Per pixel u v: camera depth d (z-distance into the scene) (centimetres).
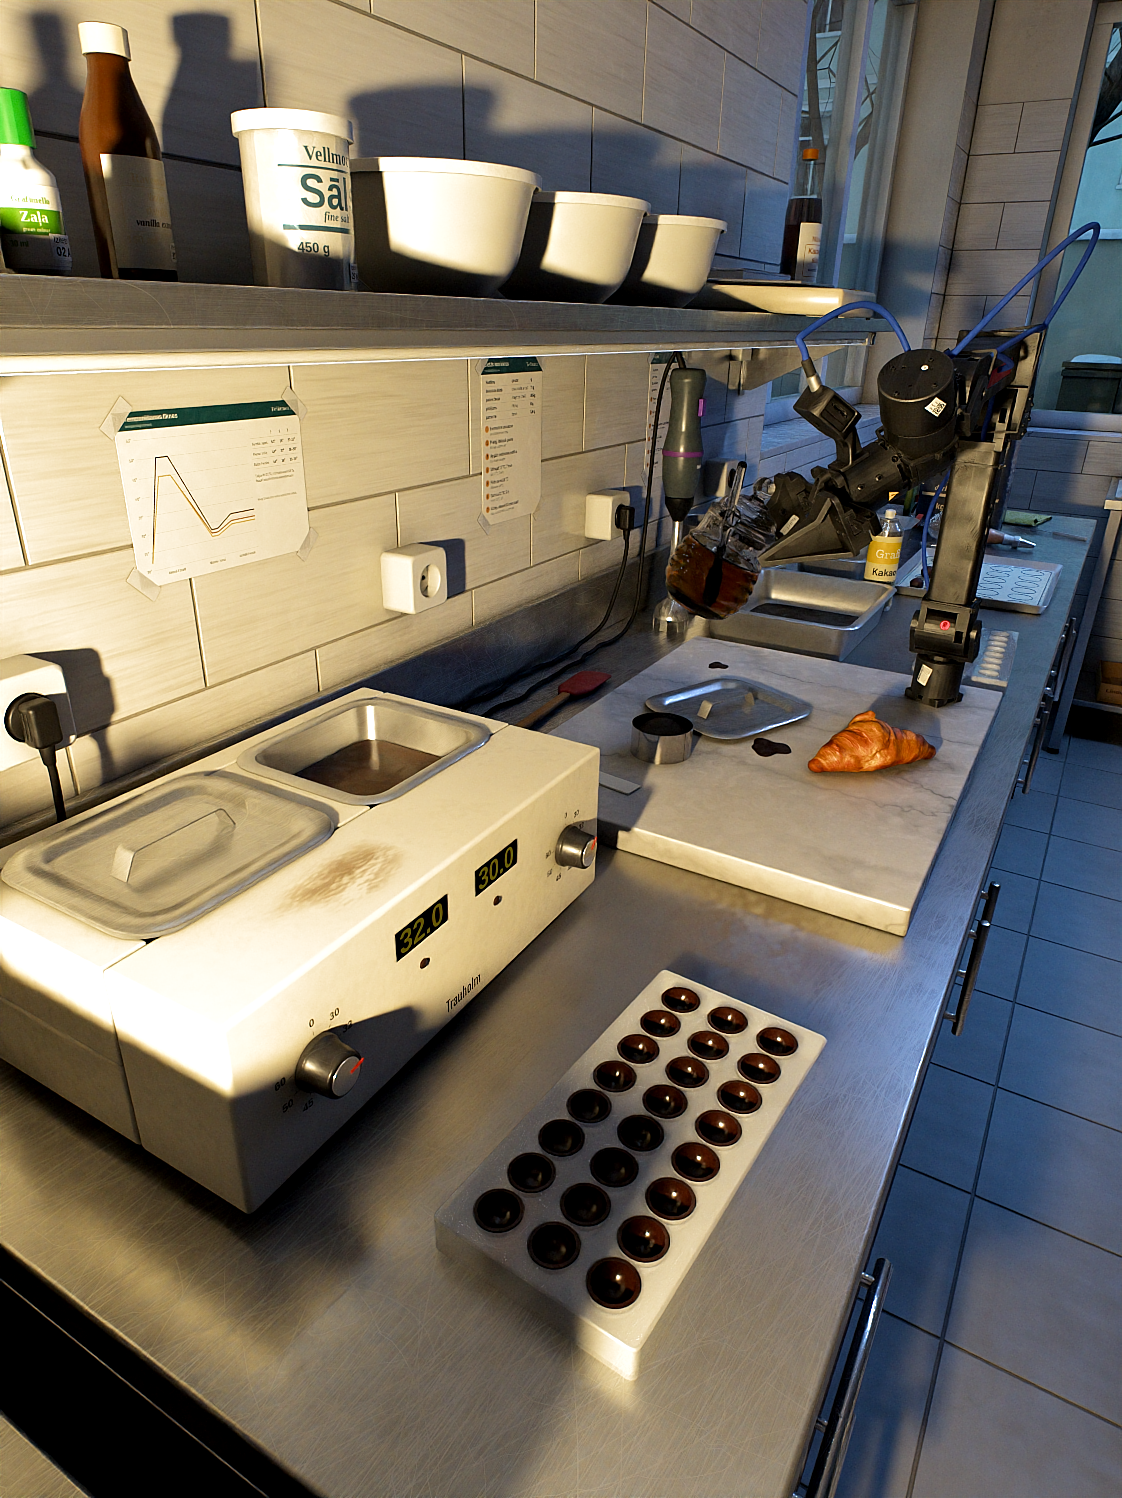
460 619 126.3
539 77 114.6
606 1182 55.1
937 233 326.2
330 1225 54.9
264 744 79.5
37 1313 54.1
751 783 102.1
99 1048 55.9
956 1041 199.9
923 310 336.6
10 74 64.6
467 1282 51.8
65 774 80.4
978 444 108.7
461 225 75.8
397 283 79.3
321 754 85.0
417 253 76.4
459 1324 49.6
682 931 82.1
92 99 59.7
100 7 68.7
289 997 52.3
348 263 67.8
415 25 95.4
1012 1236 157.2
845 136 278.2
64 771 80.3
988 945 231.3
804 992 74.9
